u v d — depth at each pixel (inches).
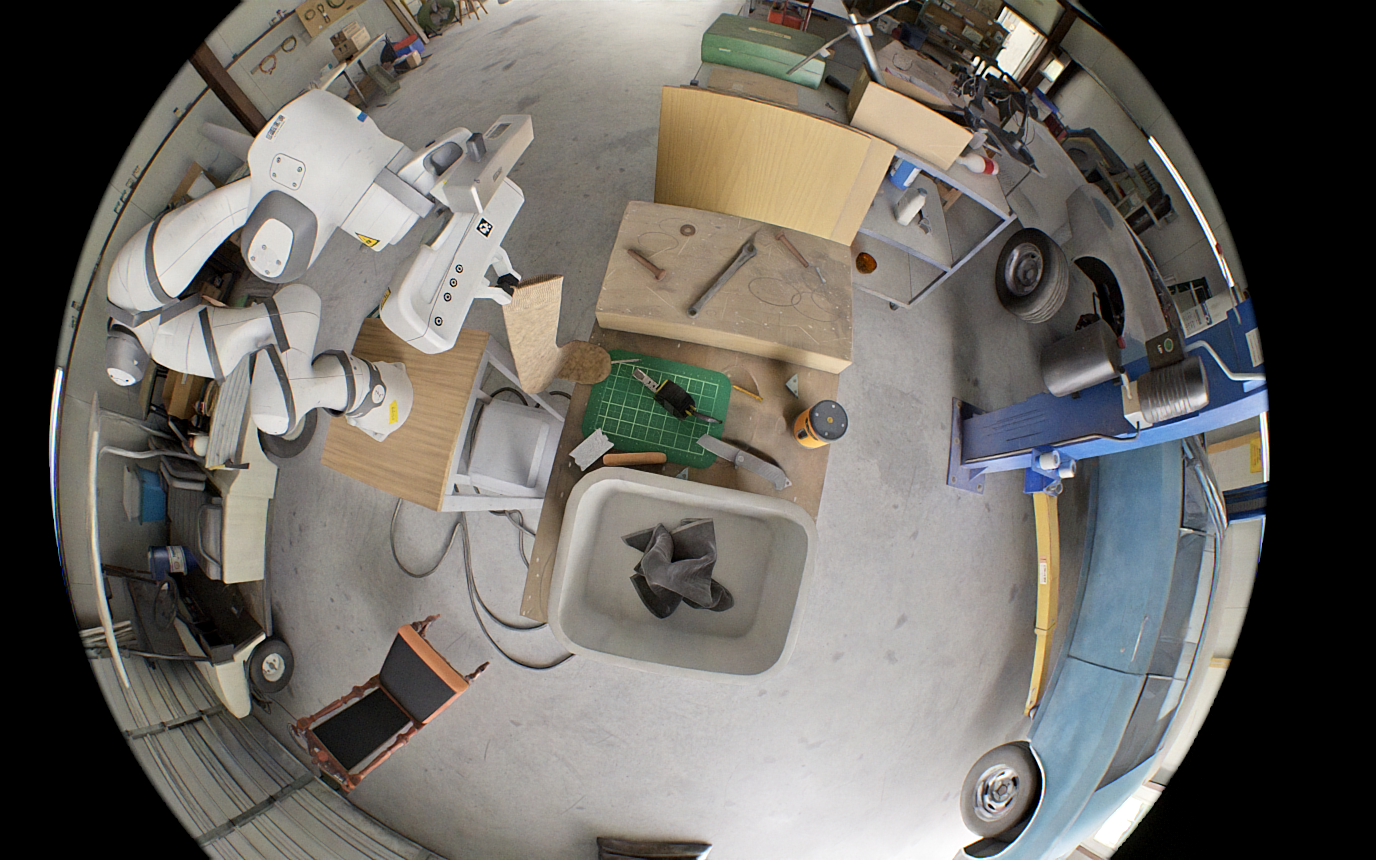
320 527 65.30
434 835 52.75
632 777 58.31
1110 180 49.97
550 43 90.81
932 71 50.68
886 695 60.08
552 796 57.17
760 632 22.79
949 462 66.40
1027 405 47.11
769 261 25.39
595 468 26.08
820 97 34.21
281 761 46.93
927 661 60.85
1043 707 36.55
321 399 19.04
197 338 9.20
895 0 83.81
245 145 46.98
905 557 64.32
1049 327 72.25
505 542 65.31
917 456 67.08
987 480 66.18
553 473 26.04
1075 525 63.78
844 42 94.48
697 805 56.95
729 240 25.65
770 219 48.64
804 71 31.74
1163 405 13.82
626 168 76.93
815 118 32.32
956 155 29.22
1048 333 71.93
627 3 98.95
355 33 55.46
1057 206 53.48
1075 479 65.67
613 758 59.07
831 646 62.18
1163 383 13.37
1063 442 36.72
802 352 24.76
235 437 43.68
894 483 66.39
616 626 23.05
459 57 92.92
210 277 70.14
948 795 53.22
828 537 65.16
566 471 26.06
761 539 25.17
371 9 54.85
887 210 51.14
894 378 69.32
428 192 8.65
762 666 19.54
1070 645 37.47
